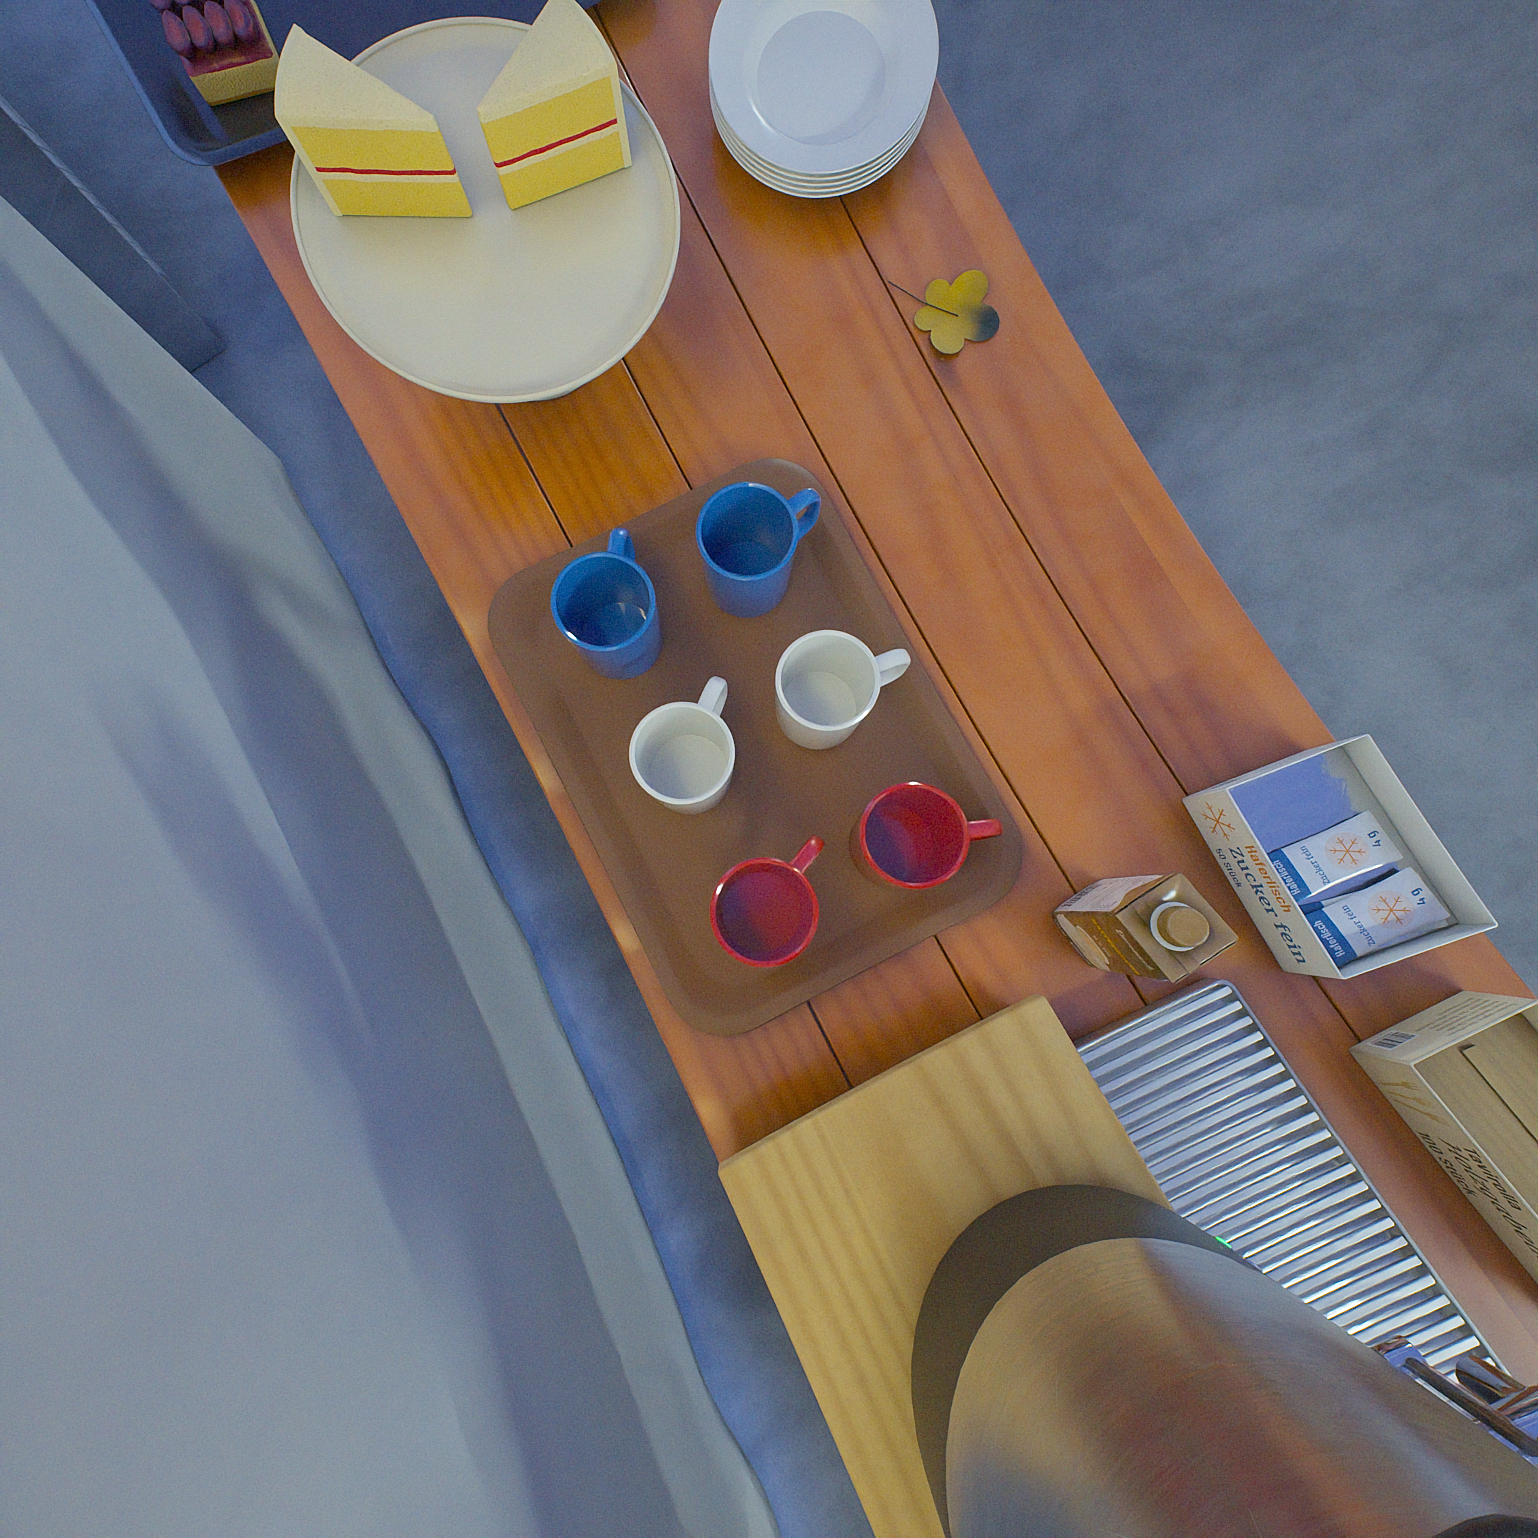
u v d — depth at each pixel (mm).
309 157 624
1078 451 755
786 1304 565
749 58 773
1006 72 1693
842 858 697
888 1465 553
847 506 749
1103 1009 681
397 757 1203
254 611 993
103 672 662
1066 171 1664
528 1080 1068
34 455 755
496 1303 751
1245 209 1648
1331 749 676
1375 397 1591
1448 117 1664
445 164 627
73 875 529
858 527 746
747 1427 1338
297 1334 525
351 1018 731
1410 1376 425
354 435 1592
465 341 654
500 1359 721
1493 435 1578
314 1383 523
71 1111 453
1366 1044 670
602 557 643
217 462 1175
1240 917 692
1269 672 723
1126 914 572
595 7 819
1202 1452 331
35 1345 394
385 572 1552
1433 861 653
